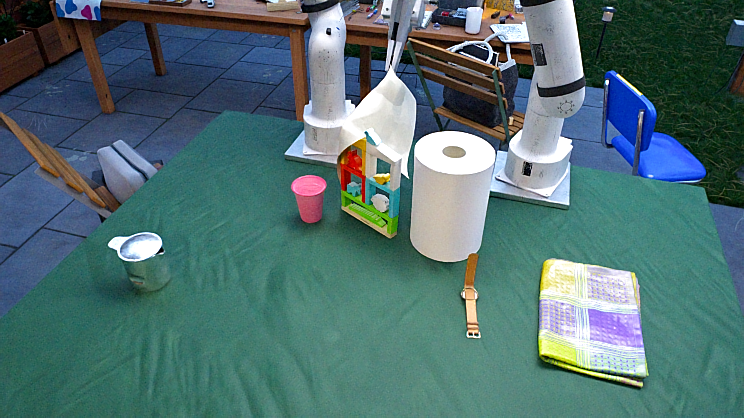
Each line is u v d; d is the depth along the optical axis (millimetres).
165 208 1150
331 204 1164
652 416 770
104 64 3975
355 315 921
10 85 3614
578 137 3164
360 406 785
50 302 937
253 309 930
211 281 981
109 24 3371
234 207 1154
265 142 1364
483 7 2685
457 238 990
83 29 3023
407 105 1100
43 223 2516
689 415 771
